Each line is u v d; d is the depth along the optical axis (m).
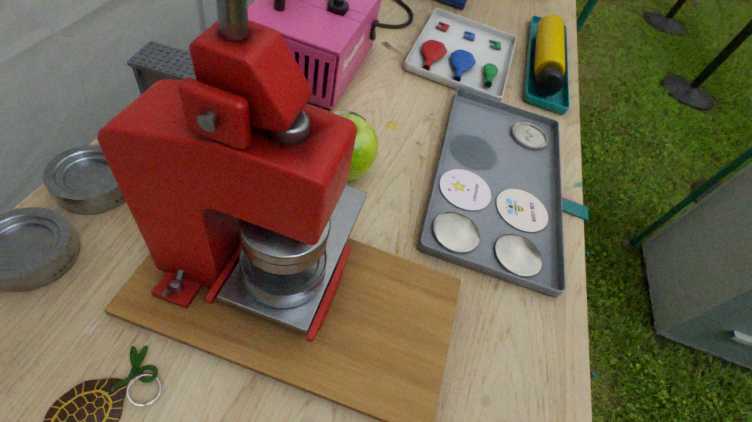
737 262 1.135
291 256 0.289
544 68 0.687
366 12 0.580
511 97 0.689
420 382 0.363
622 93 2.249
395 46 0.718
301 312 0.350
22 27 0.491
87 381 0.324
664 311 1.331
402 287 0.418
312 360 0.357
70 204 0.400
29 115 0.539
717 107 2.365
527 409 0.379
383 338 0.381
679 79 2.433
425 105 0.631
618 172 1.830
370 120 0.585
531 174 0.576
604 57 2.488
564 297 0.462
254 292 0.337
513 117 0.652
